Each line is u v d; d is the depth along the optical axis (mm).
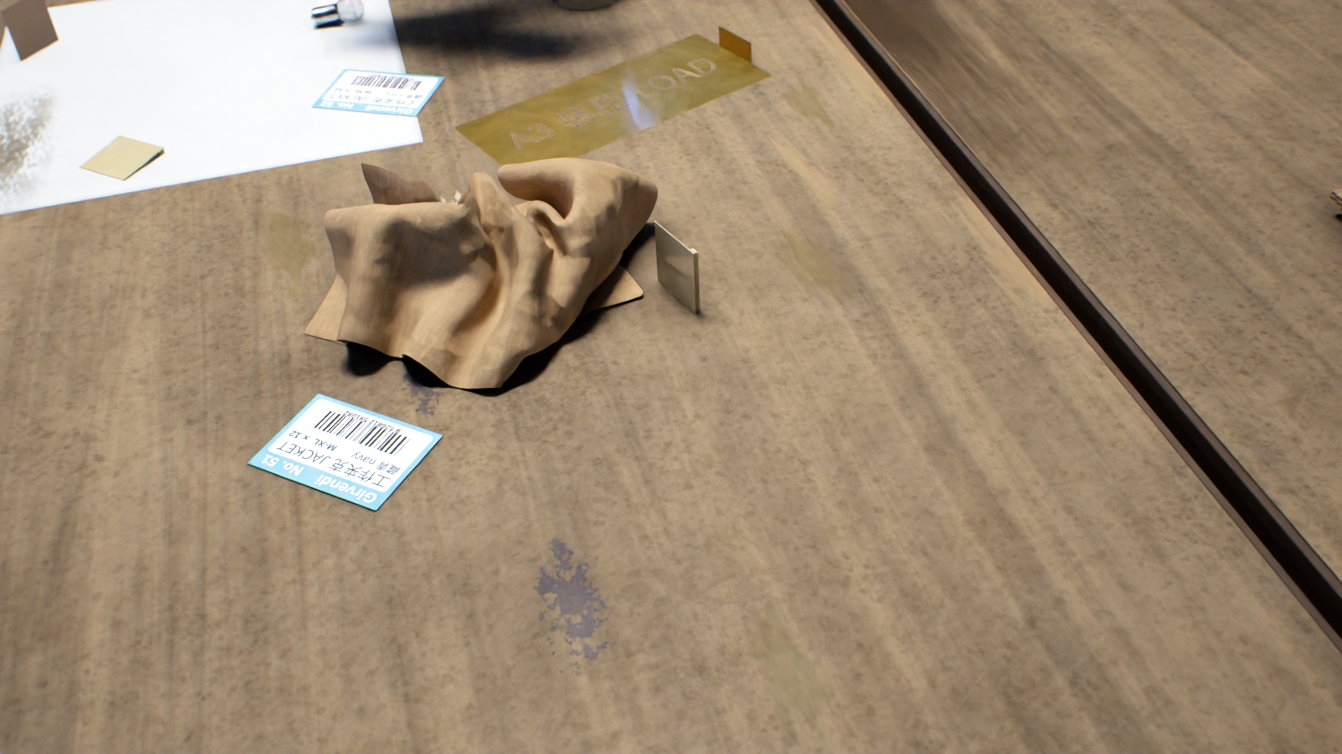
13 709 639
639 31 1150
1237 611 650
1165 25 1116
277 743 618
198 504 738
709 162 984
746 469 739
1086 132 992
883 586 672
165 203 975
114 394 813
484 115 1049
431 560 699
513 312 799
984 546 689
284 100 1085
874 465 737
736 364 808
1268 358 791
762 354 814
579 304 827
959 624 652
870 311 841
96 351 846
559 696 630
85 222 960
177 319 868
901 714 614
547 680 638
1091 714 610
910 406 773
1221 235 886
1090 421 756
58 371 832
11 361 842
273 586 690
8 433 790
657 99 1056
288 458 761
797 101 1045
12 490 753
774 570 683
